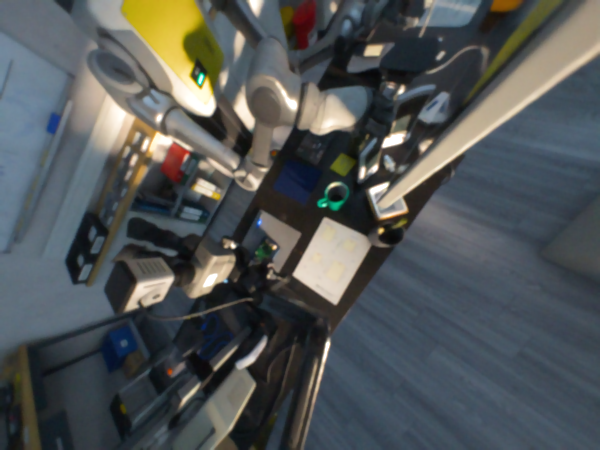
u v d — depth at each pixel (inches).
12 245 36.37
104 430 53.44
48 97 30.52
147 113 14.20
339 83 22.38
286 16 51.20
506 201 34.53
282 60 7.84
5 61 25.99
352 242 19.38
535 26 3.25
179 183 48.66
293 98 8.05
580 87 32.19
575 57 2.94
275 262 23.13
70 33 29.15
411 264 39.87
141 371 65.90
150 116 14.38
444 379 35.26
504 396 31.63
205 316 26.77
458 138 5.37
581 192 30.67
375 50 19.35
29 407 38.83
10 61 26.28
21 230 34.83
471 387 33.52
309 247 21.42
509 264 33.33
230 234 64.26
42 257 40.53
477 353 33.72
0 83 26.55
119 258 9.92
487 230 35.19
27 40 26.63
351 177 20.30
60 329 54.14
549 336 30.28
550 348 30.08
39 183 33.46
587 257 25.75
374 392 39.95
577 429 27.97
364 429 39.92
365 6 17.63
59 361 59.70
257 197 25.80
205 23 16.47
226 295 26.08
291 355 20.80
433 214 39.25
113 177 42.38
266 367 21.98
